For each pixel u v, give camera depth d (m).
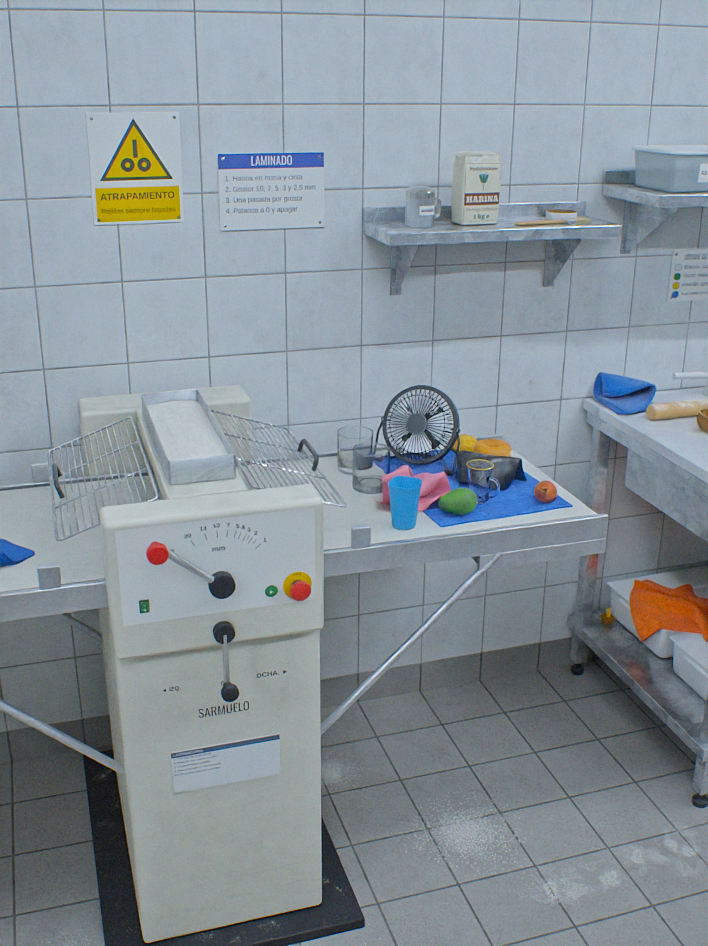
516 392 2.852
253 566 1.875
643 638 2.927
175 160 2.351
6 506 2.219
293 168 2.440
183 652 1.929
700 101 2.707
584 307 2.822
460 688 3.136
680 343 2.962
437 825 2.562
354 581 2.909
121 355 2.477
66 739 1.980
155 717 1.961
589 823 2.571
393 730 2.934
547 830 2.547
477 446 2.478
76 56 2.211
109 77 2.247
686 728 2.616
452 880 2.386
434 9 2.410
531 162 2.623
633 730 2.938
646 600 3.023
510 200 2.643
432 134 2.517
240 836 2.127
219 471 1.940
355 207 2.524
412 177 2.541
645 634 2.923
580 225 2.520
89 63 2.224
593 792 2.683
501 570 3.053
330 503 2.005
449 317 2.708
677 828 2.552
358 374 2.686
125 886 2.316
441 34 2.436
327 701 3.029
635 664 2.900
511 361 2.812
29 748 2.781
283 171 2.435
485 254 2.675
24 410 2.452
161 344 2.498
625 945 2.203
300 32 2.337
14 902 2.302
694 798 2.632
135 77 2.264
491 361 2.793
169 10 2.235
